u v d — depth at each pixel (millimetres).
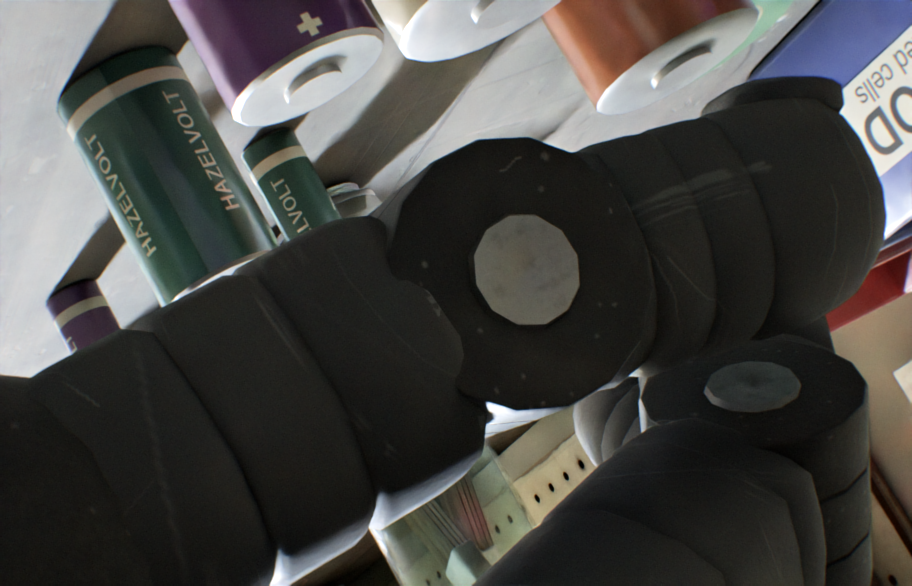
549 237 112
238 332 106
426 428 109
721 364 135
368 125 489
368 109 477
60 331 482
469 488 1058
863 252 123
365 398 106
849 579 131
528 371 110
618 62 333
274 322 106
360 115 478
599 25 334
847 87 614
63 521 98
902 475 992
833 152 122
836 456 126
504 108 540
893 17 587
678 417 129
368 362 107
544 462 1276
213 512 103
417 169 551
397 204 111
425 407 108
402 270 109
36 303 481
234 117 286
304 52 275
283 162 452
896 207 616
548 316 111
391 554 1567
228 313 106
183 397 103
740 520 119
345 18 278
